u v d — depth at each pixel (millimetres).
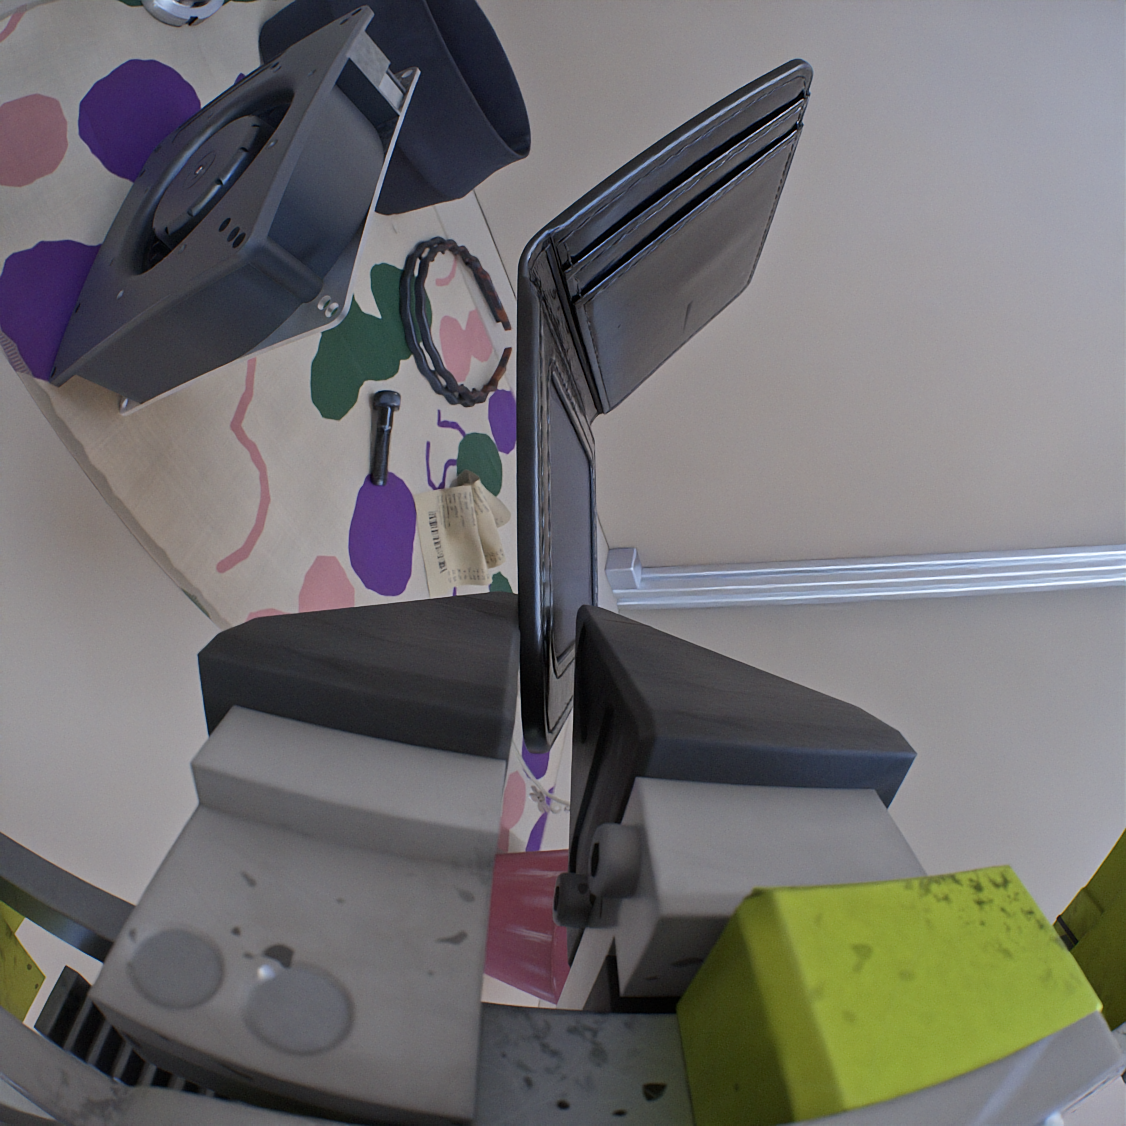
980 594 645
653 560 779
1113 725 469
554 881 354
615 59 344
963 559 644
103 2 101
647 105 371
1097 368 419
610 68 351
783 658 686
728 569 749
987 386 482
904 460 577
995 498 579
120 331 124
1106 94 216
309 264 135
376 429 330
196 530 216
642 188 81
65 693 152
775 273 463
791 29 293
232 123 133
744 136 87
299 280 133
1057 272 369
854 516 652
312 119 115
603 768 62
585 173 427
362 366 324
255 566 248
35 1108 67
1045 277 378
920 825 503
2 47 66
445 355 412
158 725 191
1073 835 420
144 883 167
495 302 465
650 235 97
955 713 566
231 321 134
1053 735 499
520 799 494
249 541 245
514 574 509
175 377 154
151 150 165
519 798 492
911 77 293
